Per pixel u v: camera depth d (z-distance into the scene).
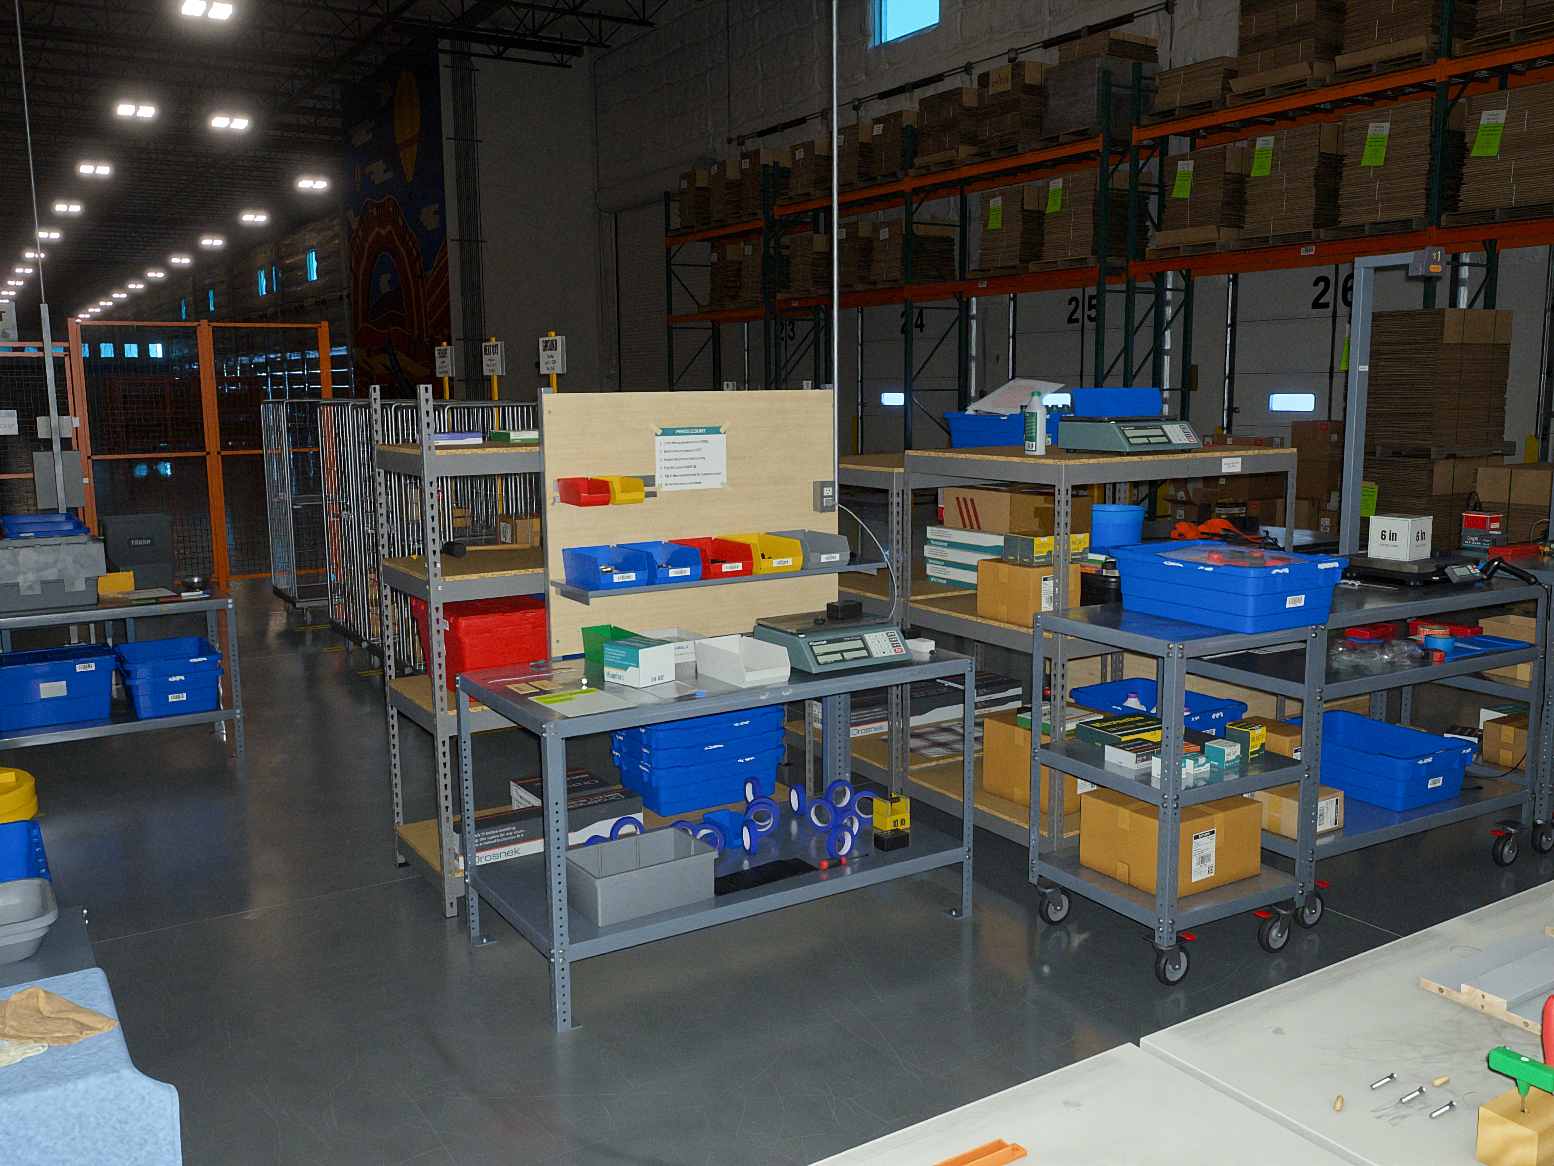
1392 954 2.186
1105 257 15.541
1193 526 7.039
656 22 27.163
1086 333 17.821
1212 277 16.002
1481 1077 1.800
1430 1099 1.747
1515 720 5.195
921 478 5.403
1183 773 3.955
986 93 17.046
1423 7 12.033
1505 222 11.536
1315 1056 1.860
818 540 4.776
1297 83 13.190
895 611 5.415
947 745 5.866
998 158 16.837
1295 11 13.146
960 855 4.448
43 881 2.954
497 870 4.282
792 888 4.104
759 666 4.178
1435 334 10.816
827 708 5.050
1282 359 15.265
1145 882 4.064
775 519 4.803
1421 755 4.579
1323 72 13.101
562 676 4.150
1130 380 15.359
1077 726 4.390
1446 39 11.823
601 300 30.409
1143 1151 1.636
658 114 27.478
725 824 4.624
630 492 4.253
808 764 5.264
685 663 4.323
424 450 4.293
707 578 4.353
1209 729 5.239
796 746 6.174
